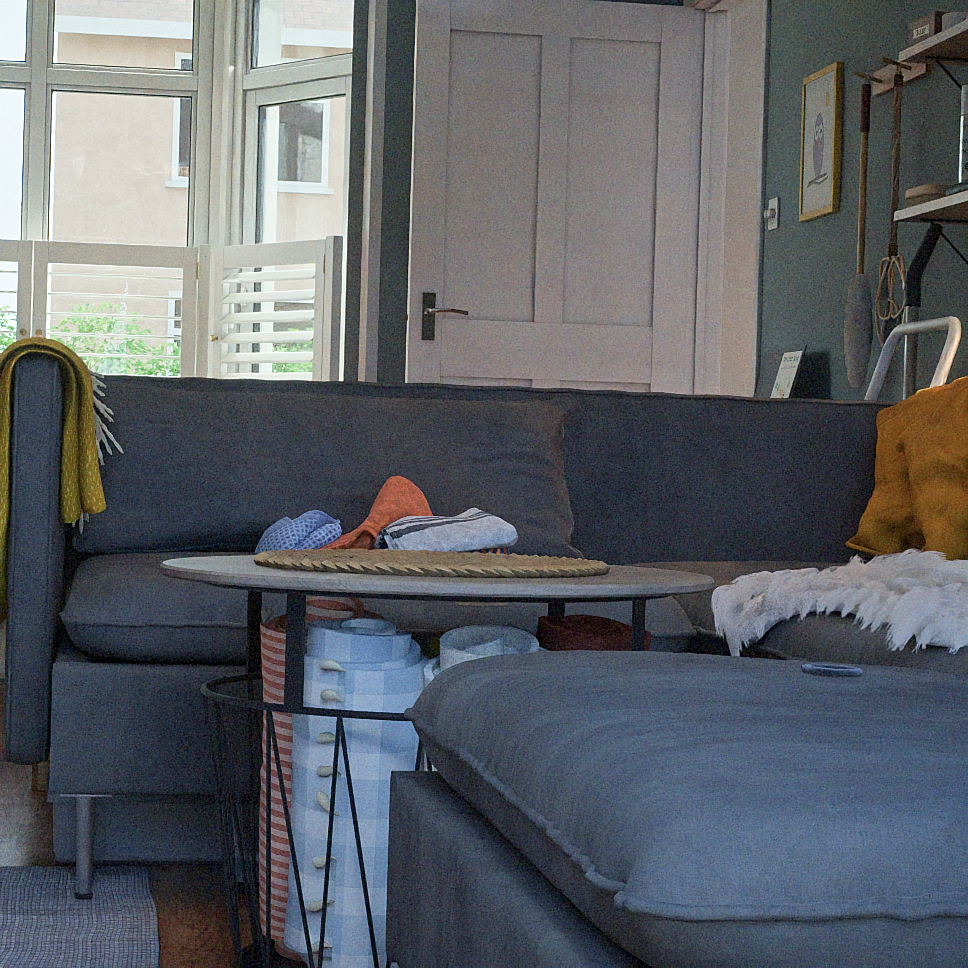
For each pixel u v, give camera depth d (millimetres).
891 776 1296
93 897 3046
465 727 1795
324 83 7973
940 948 1223
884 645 2518
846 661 2609
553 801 1447
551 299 7710
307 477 3787
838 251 6186
